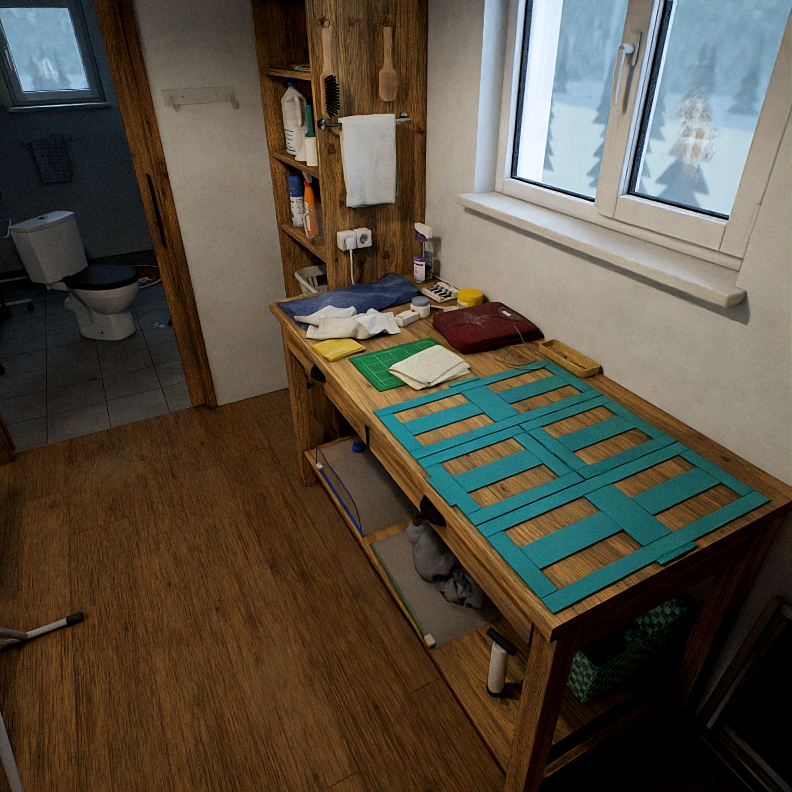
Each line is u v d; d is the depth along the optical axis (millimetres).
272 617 2003
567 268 1683
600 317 1618
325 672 1827
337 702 1744
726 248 1303
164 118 2402
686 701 1605
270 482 2610
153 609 2039
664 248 1465
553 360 1727
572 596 1003
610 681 1528
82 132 4847
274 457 2765
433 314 2032
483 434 1412
